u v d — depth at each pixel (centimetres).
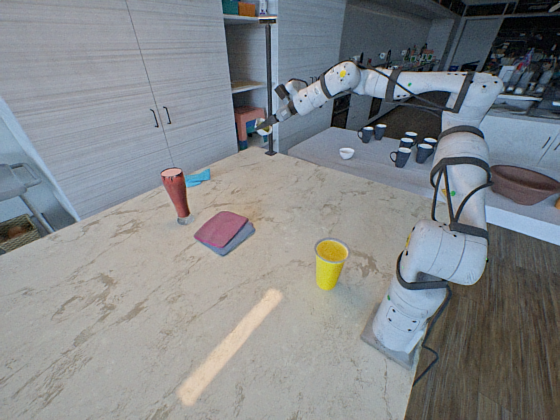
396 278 45.4
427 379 124.1
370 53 507.8
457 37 904.6
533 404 115.3
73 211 132.4
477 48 932.5
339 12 251.2
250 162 140.6
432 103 57.3
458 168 43.6
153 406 46.8
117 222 94.7
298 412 45.9
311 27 224.1
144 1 117.3
